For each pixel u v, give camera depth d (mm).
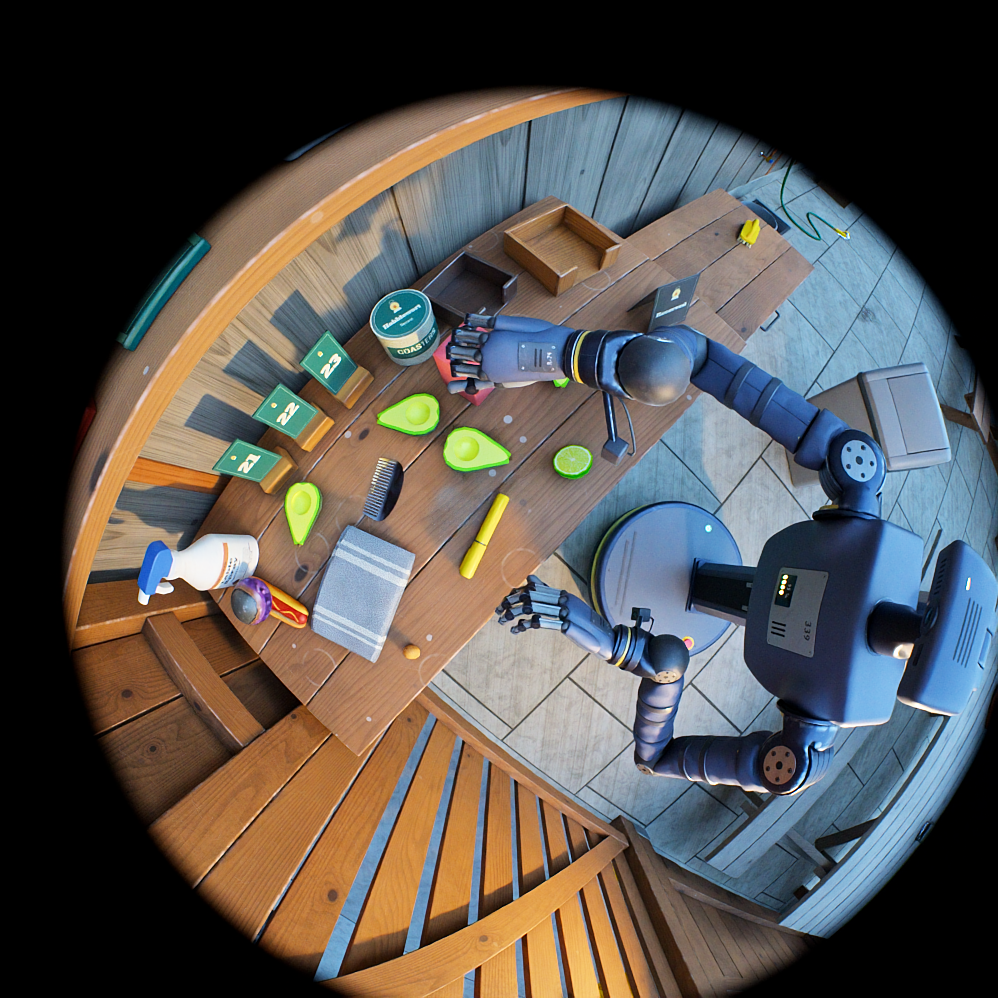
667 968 739
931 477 1780
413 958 400
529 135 488
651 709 665
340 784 670
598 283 710
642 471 1655
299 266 456
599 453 720
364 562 675
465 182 542
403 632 709
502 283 675
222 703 572
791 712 529
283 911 345
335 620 678
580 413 716
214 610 786
